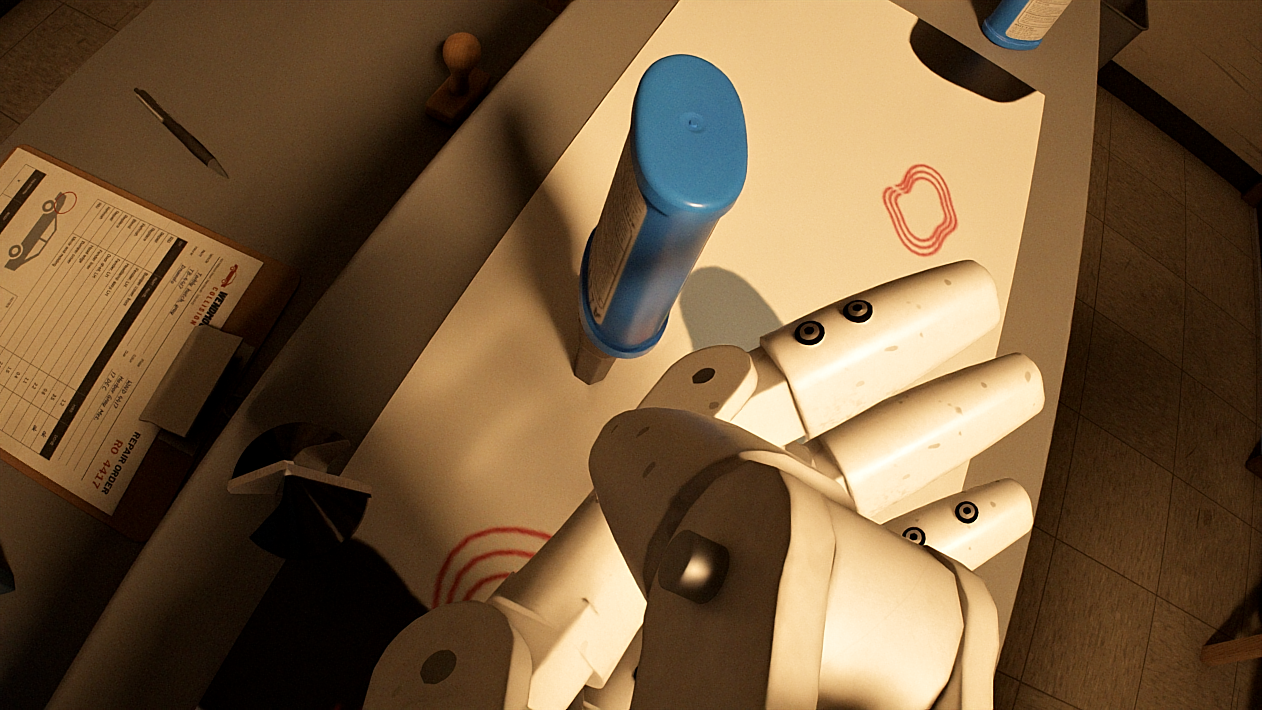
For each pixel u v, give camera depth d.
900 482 0.109
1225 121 2.105
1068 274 0.318
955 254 0.304
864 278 0.288
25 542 0.460
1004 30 0.370
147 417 0.506
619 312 0.181
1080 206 0.340
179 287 0.562
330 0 0.721
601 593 0.081
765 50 0.329
